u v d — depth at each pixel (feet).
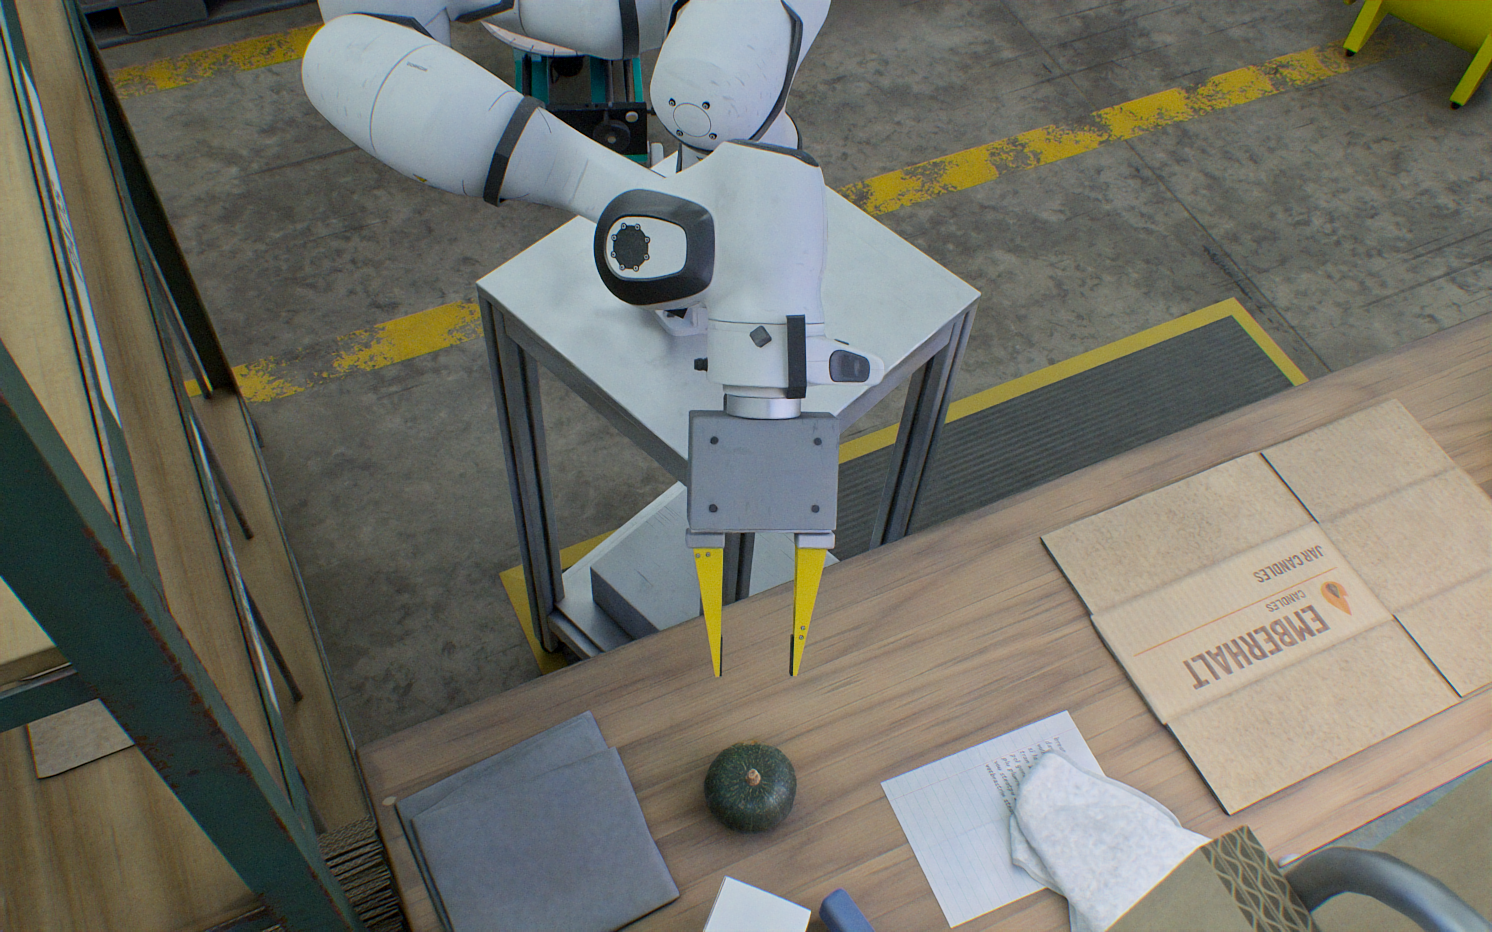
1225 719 3.771
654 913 3.403
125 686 2.142
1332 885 0.791
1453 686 3.868
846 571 4.011
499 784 3.557
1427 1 9.504
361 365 8.008
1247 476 4.263
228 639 3.422
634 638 6.460
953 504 7.614
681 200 3.231
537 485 5.747
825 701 3.764
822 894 3.452
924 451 5.505
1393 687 3.856
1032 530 4.129
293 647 6.463
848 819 3.570
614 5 3.825
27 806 3.149
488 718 3.683
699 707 3.734
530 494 5.701
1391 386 4.537
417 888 3.409
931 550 4.069
